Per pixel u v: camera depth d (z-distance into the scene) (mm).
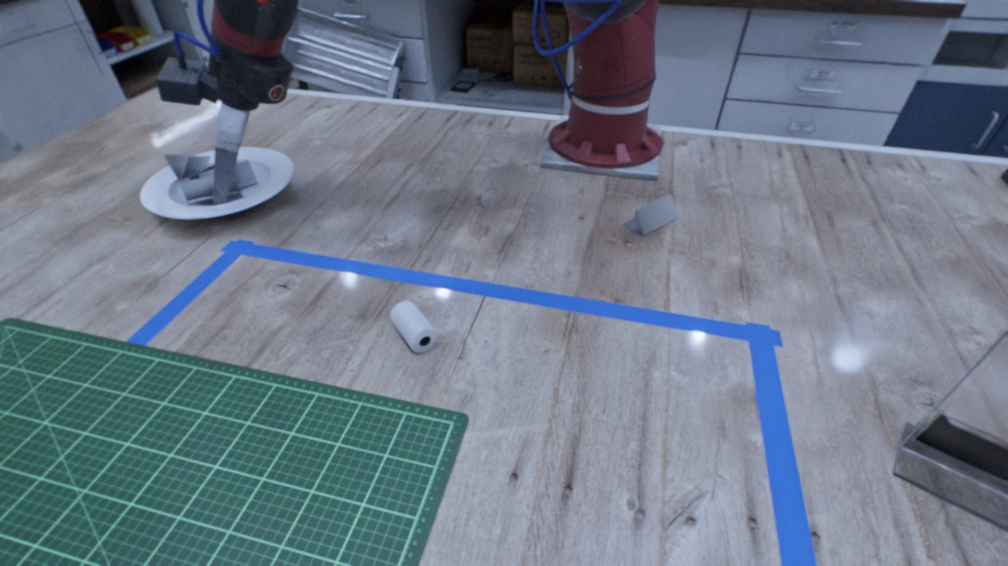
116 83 2797
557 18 1827
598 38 808
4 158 2443
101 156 969
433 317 634
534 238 758
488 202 835
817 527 437
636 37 800
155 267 713
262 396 541
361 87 1798
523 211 814
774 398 538
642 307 645
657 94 1662
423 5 1686
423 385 555
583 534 434
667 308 643
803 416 521
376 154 966
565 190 862
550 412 527
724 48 1530
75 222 800
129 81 3114
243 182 855
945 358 578
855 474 473
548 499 458
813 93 1547
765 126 1641
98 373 566
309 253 734
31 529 438
